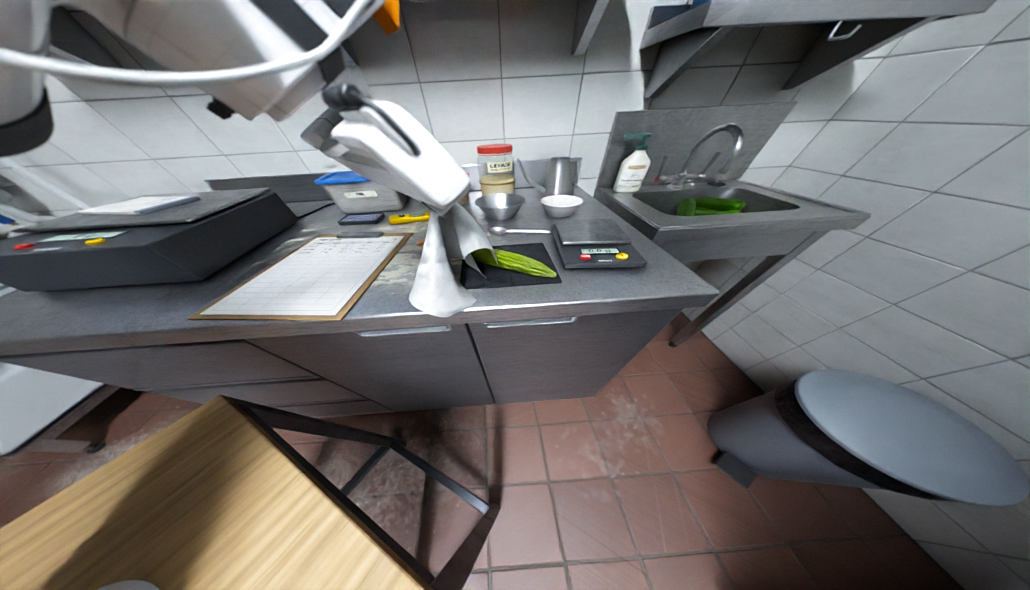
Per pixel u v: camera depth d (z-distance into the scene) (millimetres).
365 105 118
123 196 770
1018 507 515
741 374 1073
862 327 706
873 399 552
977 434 492
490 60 570
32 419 816
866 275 686
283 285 394
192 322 337
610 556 661
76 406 904
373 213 642
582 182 831
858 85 656
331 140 187
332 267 434
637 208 662
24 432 800
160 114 611
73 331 333
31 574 219
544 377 665
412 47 544
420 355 491
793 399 600
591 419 949
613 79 613
